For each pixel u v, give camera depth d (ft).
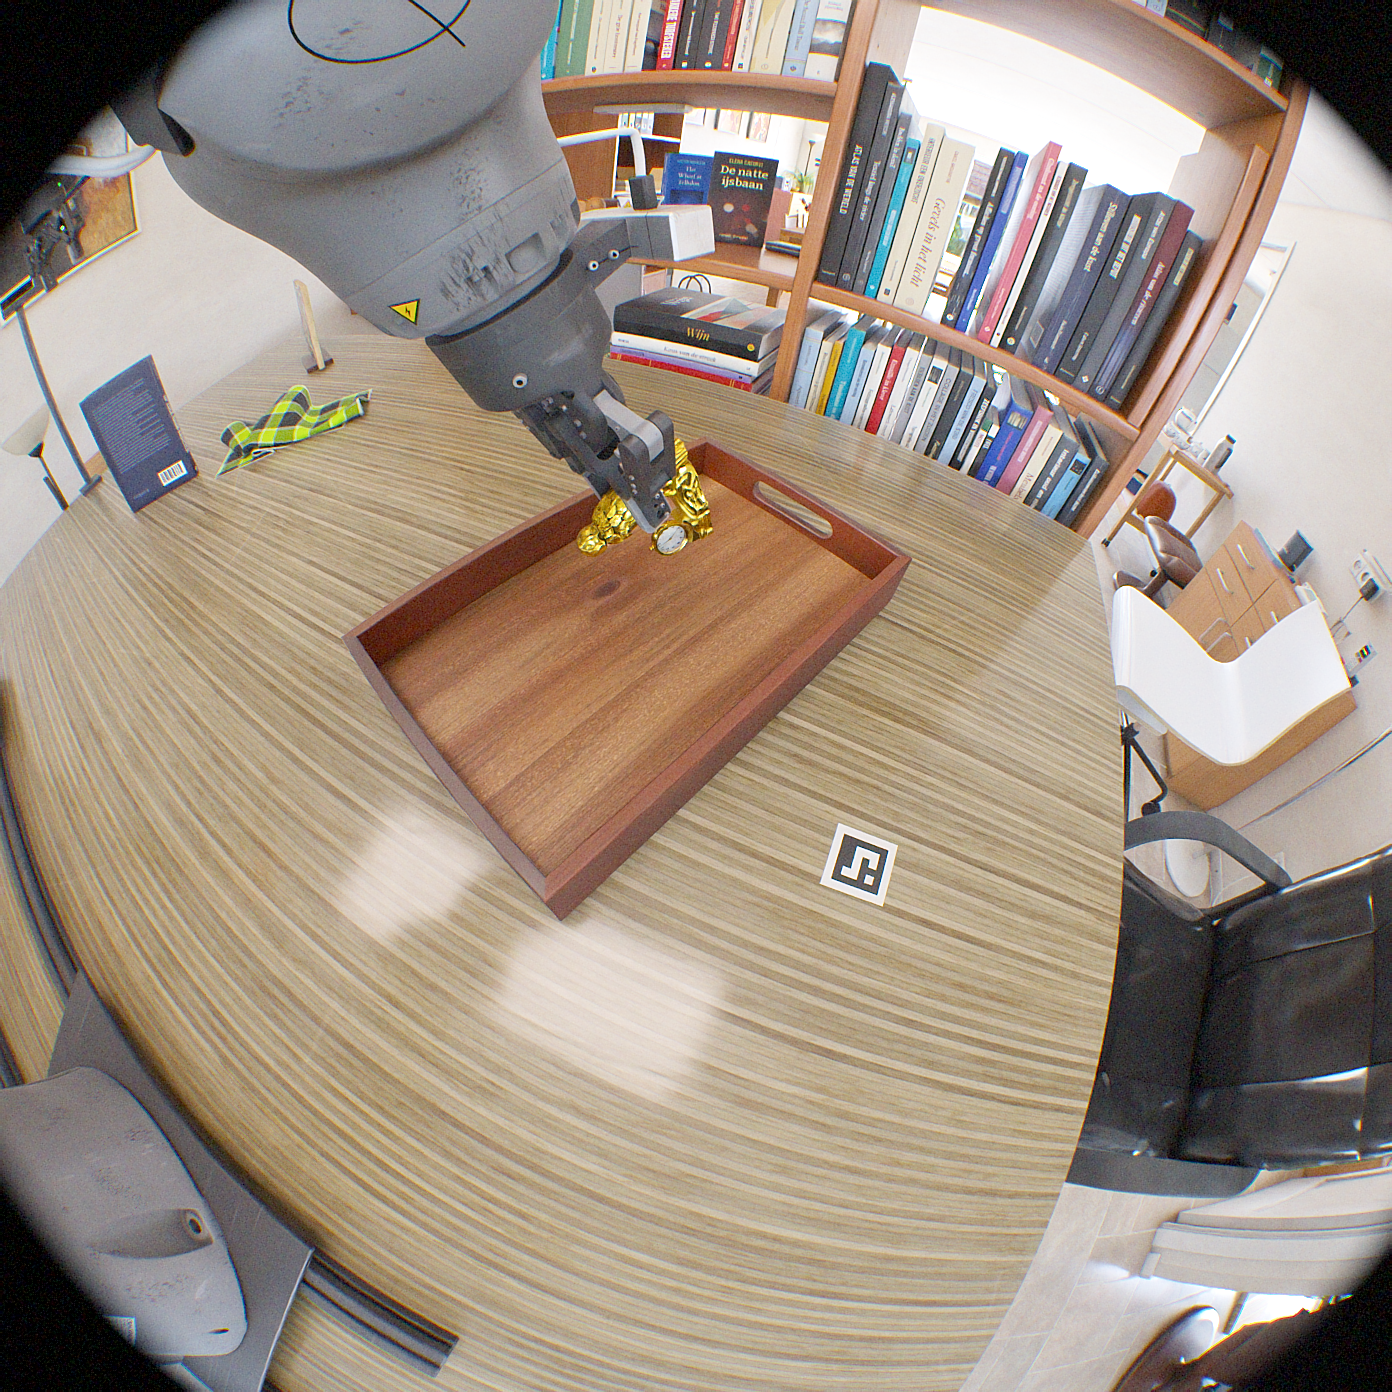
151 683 1.075
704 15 0.835
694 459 1.661
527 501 1.663
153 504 1.542
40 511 1.869
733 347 2.381
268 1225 0.400
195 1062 0.609
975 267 1.582
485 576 1.296
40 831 0.690
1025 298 1.591
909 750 1.322
